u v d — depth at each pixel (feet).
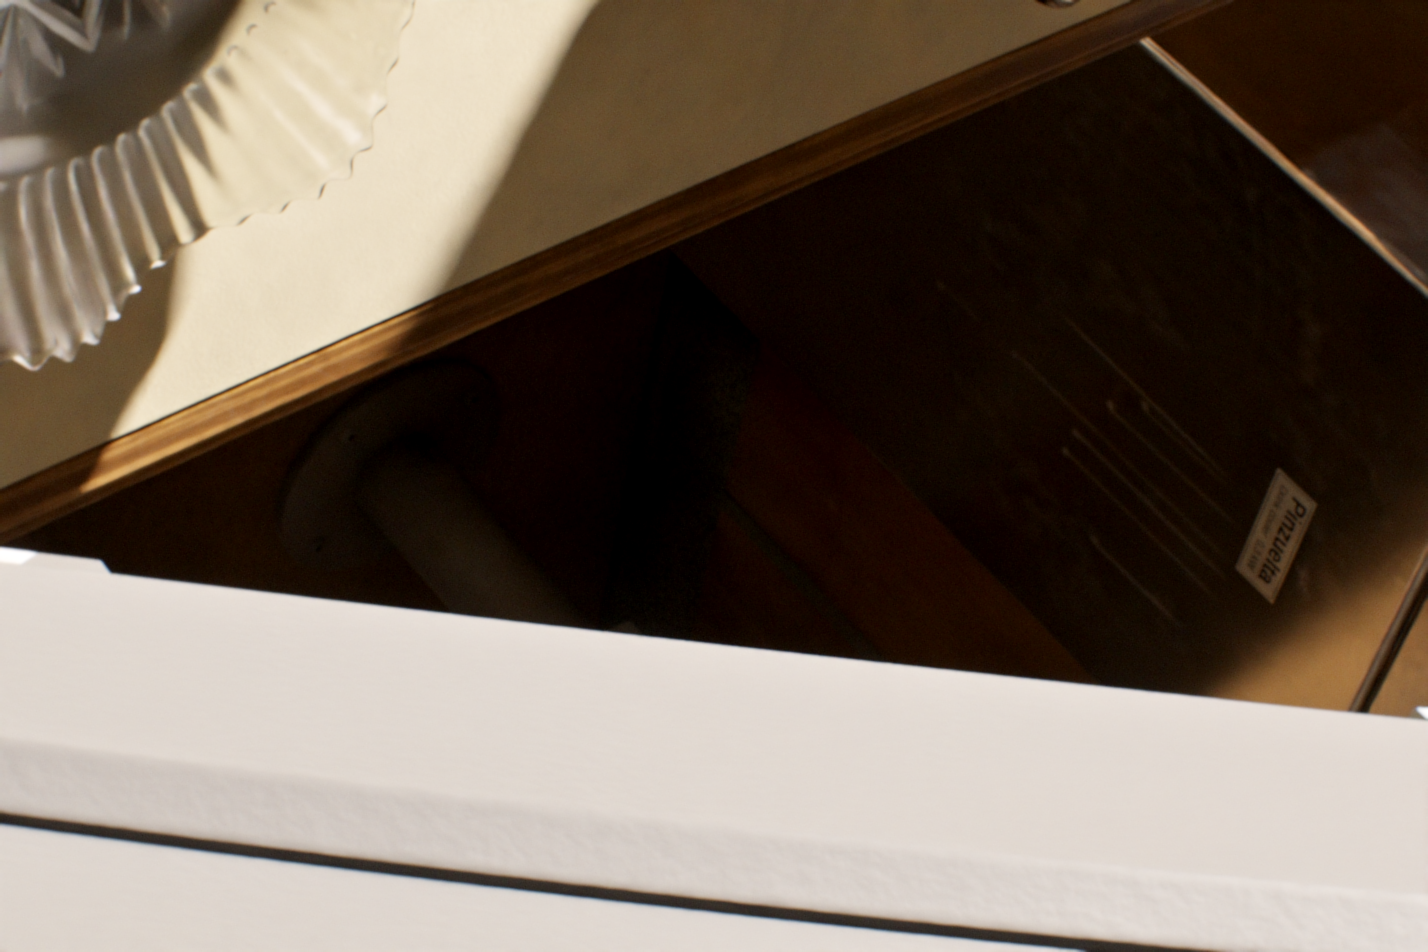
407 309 3.099
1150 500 5.101
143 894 0.334
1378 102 4.663
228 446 7.466
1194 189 4.713
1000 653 7.781
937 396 5.466
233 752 0.358
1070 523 5.301
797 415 8.094
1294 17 4.770
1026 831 0.363
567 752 0.373
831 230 5.524
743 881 0.350
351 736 0.369
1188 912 0.352
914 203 5.297
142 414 2.920
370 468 7.830
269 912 0.334
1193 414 4.926
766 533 8.445
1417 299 4.419
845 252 5.517
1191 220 4.747
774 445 8.241
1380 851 0.369
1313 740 0.410
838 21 3.244
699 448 8.546
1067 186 4.954
